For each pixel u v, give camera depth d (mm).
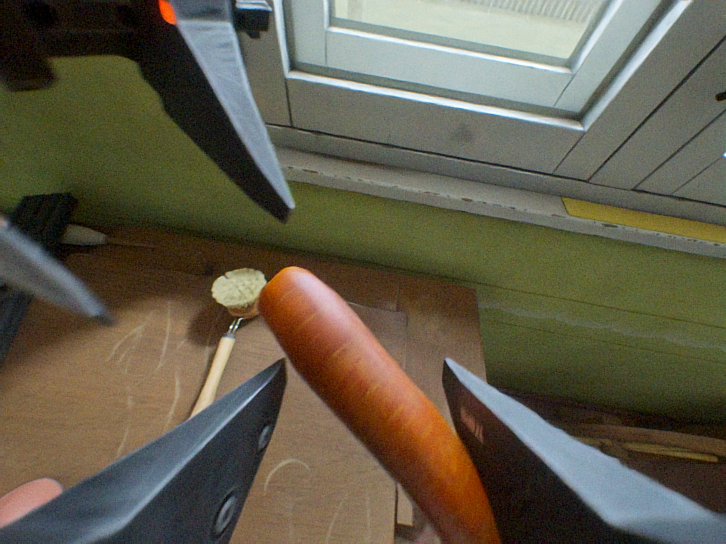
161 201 422
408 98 273
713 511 914
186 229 476
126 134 326
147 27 79
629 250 357
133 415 273
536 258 398
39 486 210
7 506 194
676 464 986
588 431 556
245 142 71
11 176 427
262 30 112
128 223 488
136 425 268
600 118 260
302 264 427
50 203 397
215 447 53
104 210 466
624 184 312
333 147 330
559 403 1048
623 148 280
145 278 364
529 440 53
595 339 587
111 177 394
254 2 103
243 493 65
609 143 278
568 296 467
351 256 467
